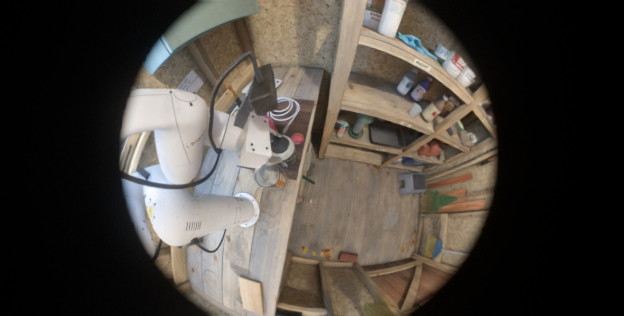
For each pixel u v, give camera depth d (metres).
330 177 1.236
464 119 0.464
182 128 0.070
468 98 0.173
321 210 1.104
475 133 0.377
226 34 0.337
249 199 0.351
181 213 0.087
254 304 0.172
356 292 0.424
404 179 1.194
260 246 0.297
